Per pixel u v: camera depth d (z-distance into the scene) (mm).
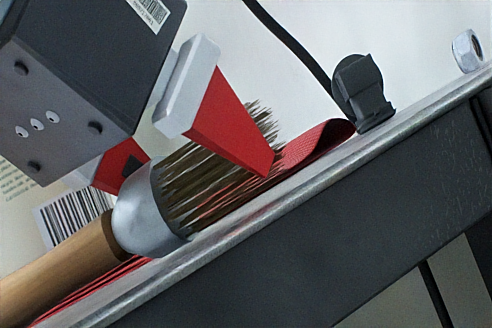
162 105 563
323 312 642
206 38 569
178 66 570
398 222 682
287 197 573
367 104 830
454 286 963
